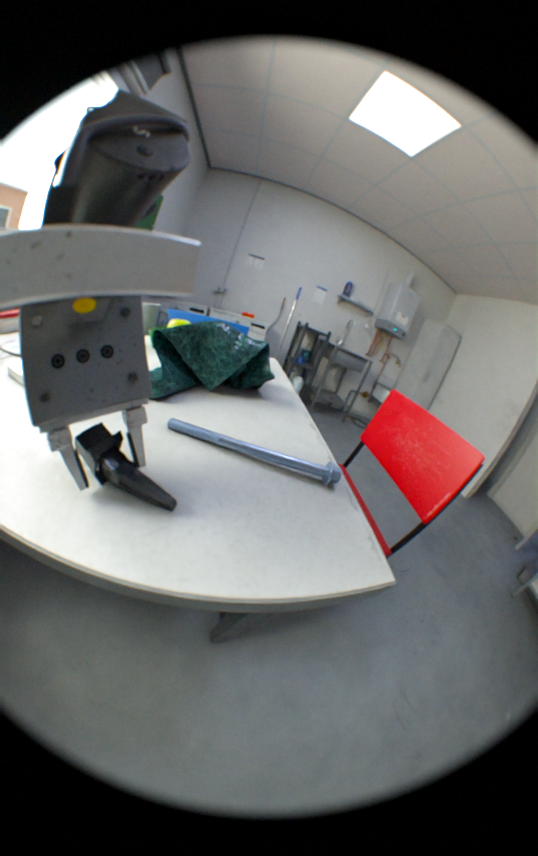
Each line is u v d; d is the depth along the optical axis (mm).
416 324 2582
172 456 172
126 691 227
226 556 113
